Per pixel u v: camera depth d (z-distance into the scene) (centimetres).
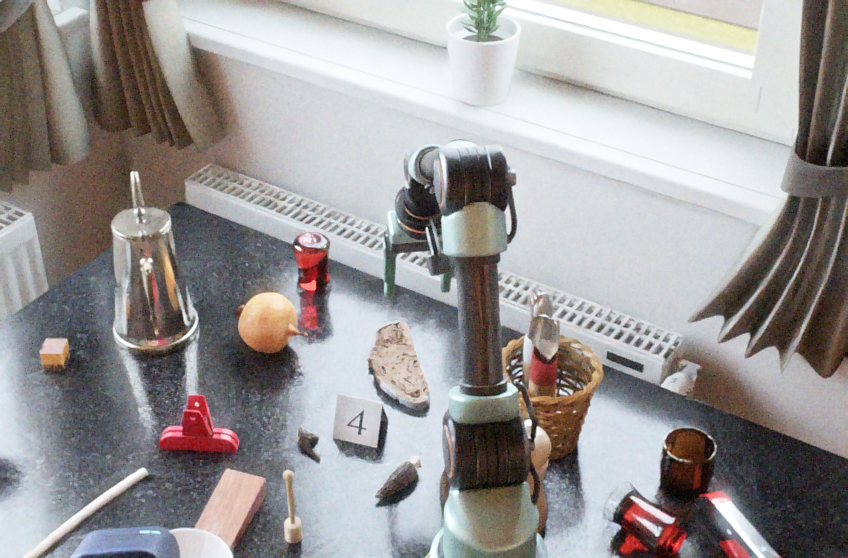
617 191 192.8
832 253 167.4
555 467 166.8
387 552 155.1
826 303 176.0
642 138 191.2
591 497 162.5
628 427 173.0
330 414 175.0
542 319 157.1
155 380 180.7
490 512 122.0
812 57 156.3
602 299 204.8
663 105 197.4
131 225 178.2
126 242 176.7
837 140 158.5
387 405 176.5
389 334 186.9
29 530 157.9
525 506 122.7
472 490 122.8
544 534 157.5
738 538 150.3
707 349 198.2
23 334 189.1
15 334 189.1
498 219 118.3
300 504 161.5
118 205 256.9
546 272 208.5
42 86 216.5
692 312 196.2
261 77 222.4
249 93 226.0
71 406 176.3
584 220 198.9
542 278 209.6
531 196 202.4
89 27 234.4
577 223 200.0
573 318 201.4
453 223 118.1
